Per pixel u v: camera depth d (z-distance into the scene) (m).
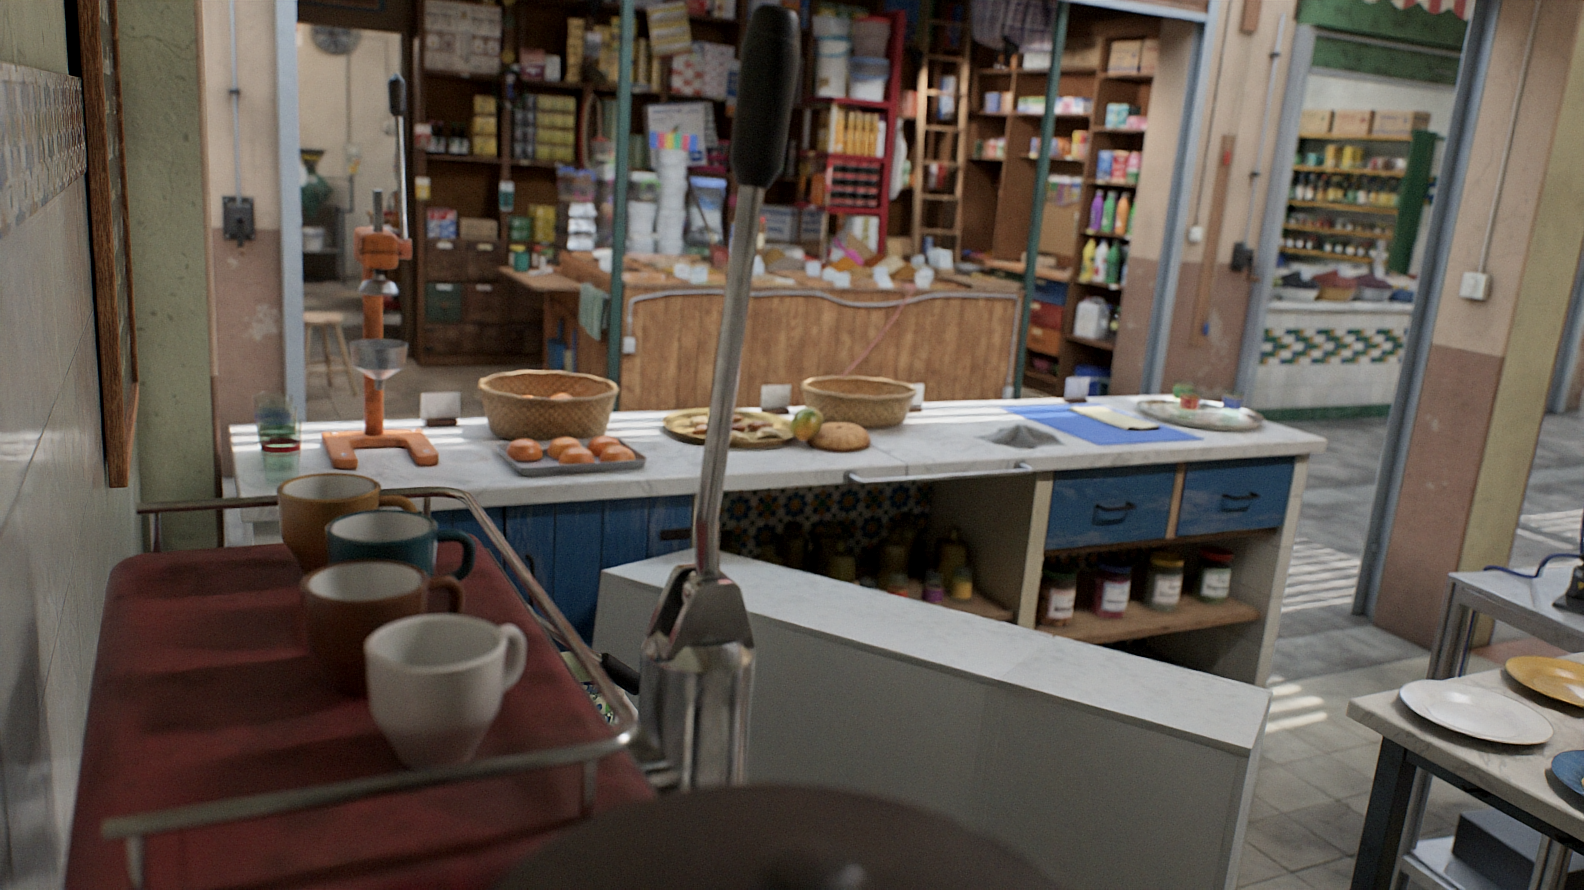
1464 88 4.140
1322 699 3.819
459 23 7.423
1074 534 2.983
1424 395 4.273
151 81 2.101
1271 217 7.503
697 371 6.102
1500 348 4.018
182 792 0.509
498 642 0.548
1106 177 7.950
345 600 0.580
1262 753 3.427
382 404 2.467
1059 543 2.969
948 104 9.105
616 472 2.414
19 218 0.754
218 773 0.525
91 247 1.362
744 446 2.678
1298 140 11.450
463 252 7.773
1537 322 4.045
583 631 2.445
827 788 0.375
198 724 0.565
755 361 6.232
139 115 2.106
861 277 6.796
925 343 6.677
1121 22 7.641
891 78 7.475
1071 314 8.267
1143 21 7.467
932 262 7.168
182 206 2.171
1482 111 4.039
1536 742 1.663
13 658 0.669
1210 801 1.738
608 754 0.509
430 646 0.571
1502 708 1.785
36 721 0.747
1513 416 4.118
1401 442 4.444
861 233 7.641
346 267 11.803
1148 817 1.779
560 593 2.401
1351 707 1.802
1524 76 3.908
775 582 2.295
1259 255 7.600
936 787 1.929
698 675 0.713
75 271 1.152
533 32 7.915
